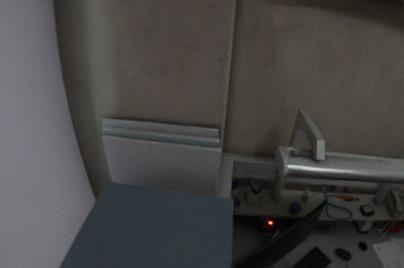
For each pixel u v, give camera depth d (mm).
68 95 391
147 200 322
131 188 339
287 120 1122
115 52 340
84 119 415
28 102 240
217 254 256
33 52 232
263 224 1324
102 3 298
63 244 325
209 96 363
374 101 993
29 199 251
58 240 313
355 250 1177
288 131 1153
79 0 297
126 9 302
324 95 1025
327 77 978
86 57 348
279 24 890
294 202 1197
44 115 274
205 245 266
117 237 265
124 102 386
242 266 802
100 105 395
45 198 285
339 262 1120
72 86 380
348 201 1243
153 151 391
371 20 800
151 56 338
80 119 417
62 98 310
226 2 285
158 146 384
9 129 213
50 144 294
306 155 773
